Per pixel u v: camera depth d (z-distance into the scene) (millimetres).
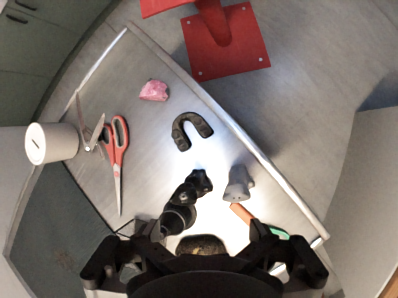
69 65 1508
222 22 902
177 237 425
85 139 441
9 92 1108
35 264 599
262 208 377
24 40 927
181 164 410
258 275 102
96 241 479
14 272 701
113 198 458
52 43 1140
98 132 391
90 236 483
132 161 437
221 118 378
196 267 114
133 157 436
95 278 94
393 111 609
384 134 669
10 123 1310
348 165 994
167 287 65
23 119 1420
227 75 1202
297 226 362
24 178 1207
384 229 511
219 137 388
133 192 442
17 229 607
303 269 100
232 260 107
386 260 427
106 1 1195
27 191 559
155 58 408
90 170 469
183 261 108
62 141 418
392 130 607
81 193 477
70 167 487
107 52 432
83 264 506
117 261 140
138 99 423
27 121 1479
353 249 672
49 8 899
